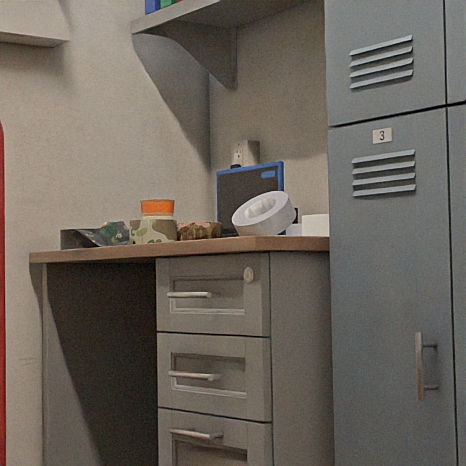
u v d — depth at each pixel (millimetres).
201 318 2138
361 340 1968
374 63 1951
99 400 2765
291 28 2790
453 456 1791
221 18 2887
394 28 1912
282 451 1993
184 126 3024
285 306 2014
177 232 2489
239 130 2963
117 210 2885
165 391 2237
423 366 1846
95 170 2853
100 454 2759
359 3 1985
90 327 2760
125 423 2805
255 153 2879
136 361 2833
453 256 1795
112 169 2883
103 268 2790
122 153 2903
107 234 2517
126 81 2921
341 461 2007
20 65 2743
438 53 1828
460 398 1780
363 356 1963
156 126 2970
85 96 2846
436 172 1828
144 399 2842
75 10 2842
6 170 2706
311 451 2032
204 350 2128
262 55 2886
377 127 1942
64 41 2730
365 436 1957
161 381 2250
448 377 1801
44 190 2764
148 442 2843
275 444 1984
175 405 2207
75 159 2820
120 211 2891
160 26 2861
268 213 2335
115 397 2792
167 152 2987
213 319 2105
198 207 3038
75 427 2722
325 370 2062
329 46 2049
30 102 2754
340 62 2024
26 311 2719
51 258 2610
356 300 1980
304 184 2740
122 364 2809
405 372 1879
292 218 2356
